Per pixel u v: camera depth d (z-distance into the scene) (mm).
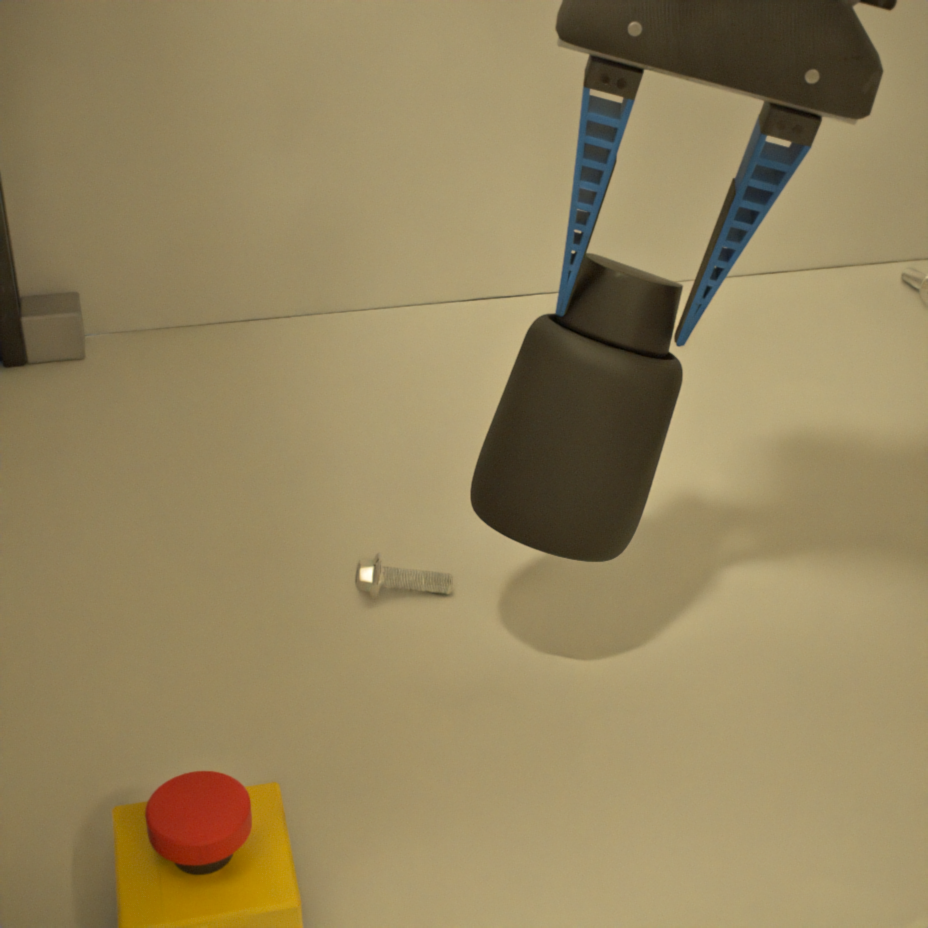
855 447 961
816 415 994
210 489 910
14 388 1012
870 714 746
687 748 724
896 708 750
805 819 685
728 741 729
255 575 837
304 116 1030
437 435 967
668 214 1133
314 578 836
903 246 1196
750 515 894
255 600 818
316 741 725
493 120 1063
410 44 1021
